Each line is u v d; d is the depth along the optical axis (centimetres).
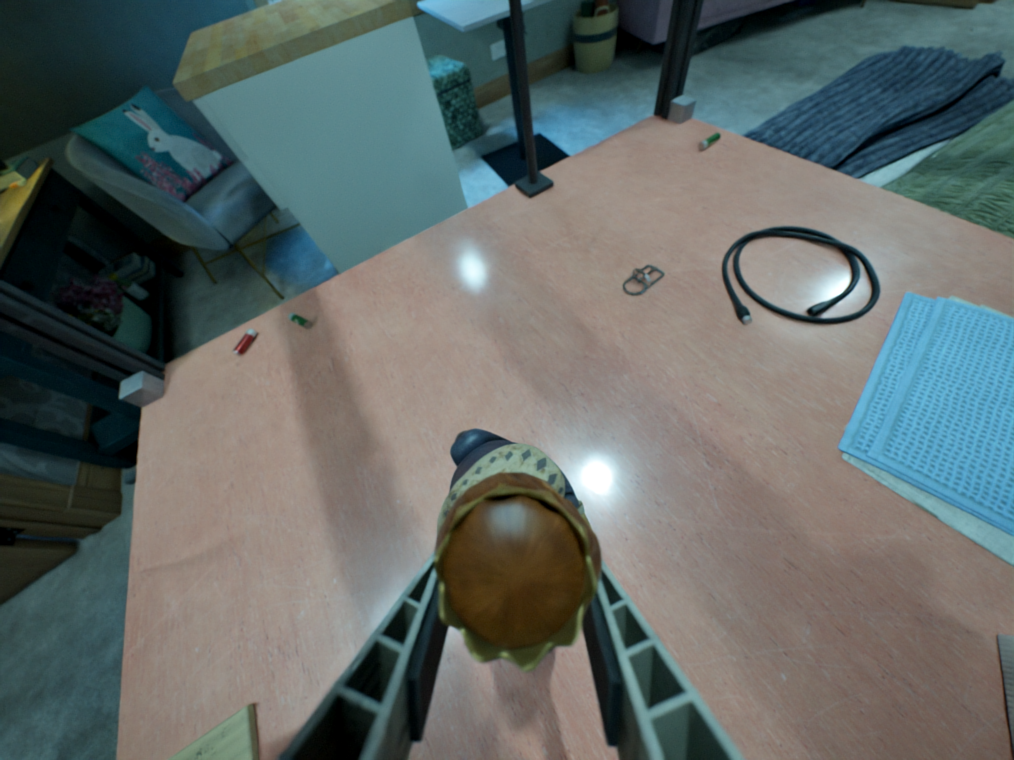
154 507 44.3
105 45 140.2
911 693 25.1
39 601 113.4
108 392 114.5
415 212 132.2
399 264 62.7
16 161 144.0
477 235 63.4
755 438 36.6
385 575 35.5
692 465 36.2
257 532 40.2
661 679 5.6
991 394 34.0
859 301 43.2
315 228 119.5
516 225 63.1
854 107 102.0
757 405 38.4
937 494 30.7
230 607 36.3
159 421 52.1
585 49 253.1
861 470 33.3
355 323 56.3
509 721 28.1
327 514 40.0
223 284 195.1
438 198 132.3
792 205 54.2
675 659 28.4
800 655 27.2
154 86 168.1
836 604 28.5
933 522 30.3
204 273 204.8
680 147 67.8
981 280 41.9
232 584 37.5
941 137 92.7
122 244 204.2
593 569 6.0
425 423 44.2
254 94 88.5
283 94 91.1
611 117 223.3
